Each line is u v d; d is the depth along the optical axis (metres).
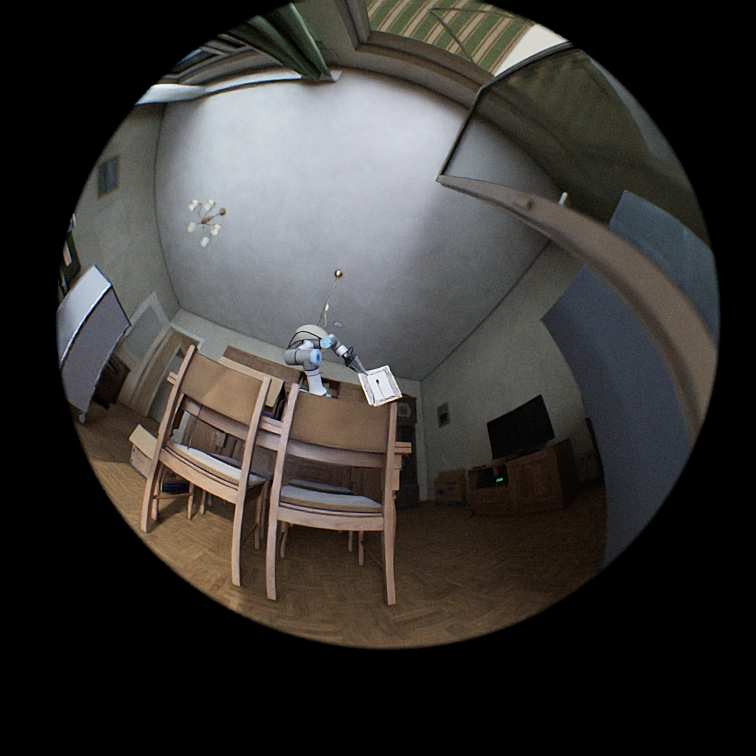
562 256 1.509
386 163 1.344
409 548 0.579
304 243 1.898
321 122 1.007
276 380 0.946
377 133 1.132
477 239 1.840
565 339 0.354
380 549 0.571
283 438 0.494
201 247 1.734
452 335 2.938
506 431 1.425
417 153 1.265
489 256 1.971
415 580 0.233
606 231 0.138
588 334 0.287
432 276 2.204
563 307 0.376
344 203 1.616
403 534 0.839
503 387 1.970
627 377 0.157
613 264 0.133
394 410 0.695
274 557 0.163
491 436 1.566
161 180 0.782
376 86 0.766
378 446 0.605
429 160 1.306
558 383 1.294
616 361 0.195
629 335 0.172
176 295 2.286
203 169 1.010
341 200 1.592
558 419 1.140
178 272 1.939
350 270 2.160
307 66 0.373
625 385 0.156
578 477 0.632
